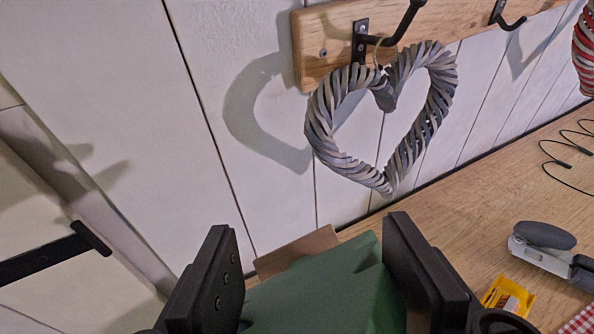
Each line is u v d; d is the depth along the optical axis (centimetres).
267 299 10.2
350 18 24.0
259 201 35.8
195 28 20.7
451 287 6.2
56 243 24.7
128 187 26.1
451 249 44.7
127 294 33.3
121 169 24.7
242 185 32.7
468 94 43.2
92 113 21.0
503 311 5.8
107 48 19.0
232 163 30.1
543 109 60.5
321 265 11.7
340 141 36.0
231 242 9.3
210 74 23.3
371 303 5.6
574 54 36.6
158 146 25.0
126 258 32.7
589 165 54.5
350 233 48.3
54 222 23.6
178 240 33.4
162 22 19.6
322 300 7.2
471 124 49.5
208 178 29.8
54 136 21.7
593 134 60.0
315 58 24.8
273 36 23.8
